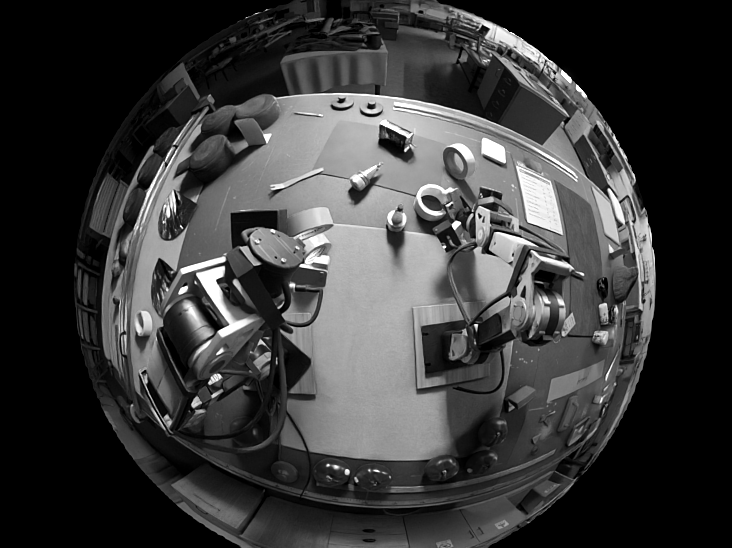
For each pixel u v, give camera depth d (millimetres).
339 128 691
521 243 291
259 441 483
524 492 1041
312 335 582
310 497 491
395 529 923
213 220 639
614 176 1145
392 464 520
